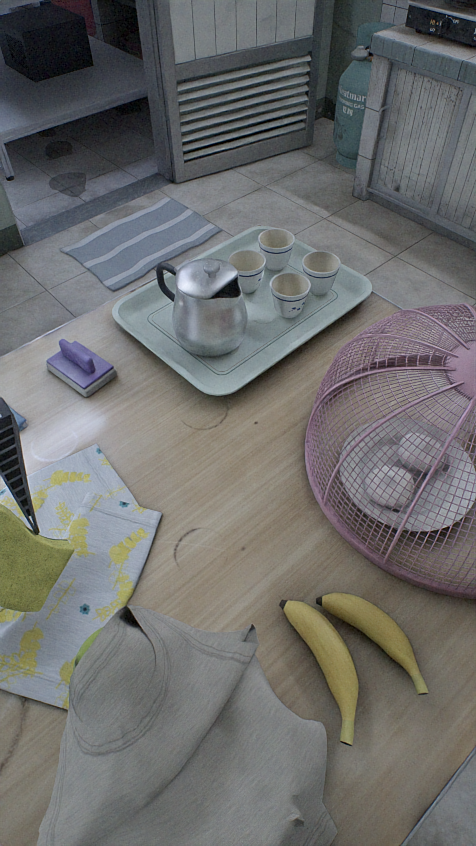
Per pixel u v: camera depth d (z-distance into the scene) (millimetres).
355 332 867
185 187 2651
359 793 484
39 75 2946
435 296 2086
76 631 576
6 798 487
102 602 596
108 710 390
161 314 899
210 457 720
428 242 2314
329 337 860
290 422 754
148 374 818
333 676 522
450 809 1077
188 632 468
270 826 386
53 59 2943
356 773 493
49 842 378
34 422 764
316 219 2445
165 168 2656
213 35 2270
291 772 407
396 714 523
